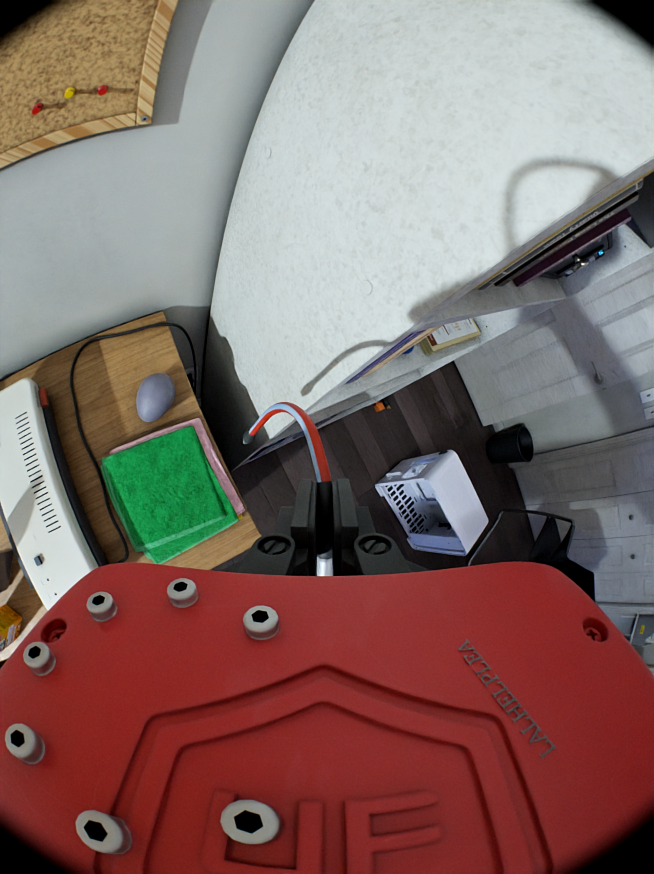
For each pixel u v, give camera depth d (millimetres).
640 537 1099
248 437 245
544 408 1577
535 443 1720
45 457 271
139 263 328
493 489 1830
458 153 94
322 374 297
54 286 253
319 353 286
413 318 177
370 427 1484
